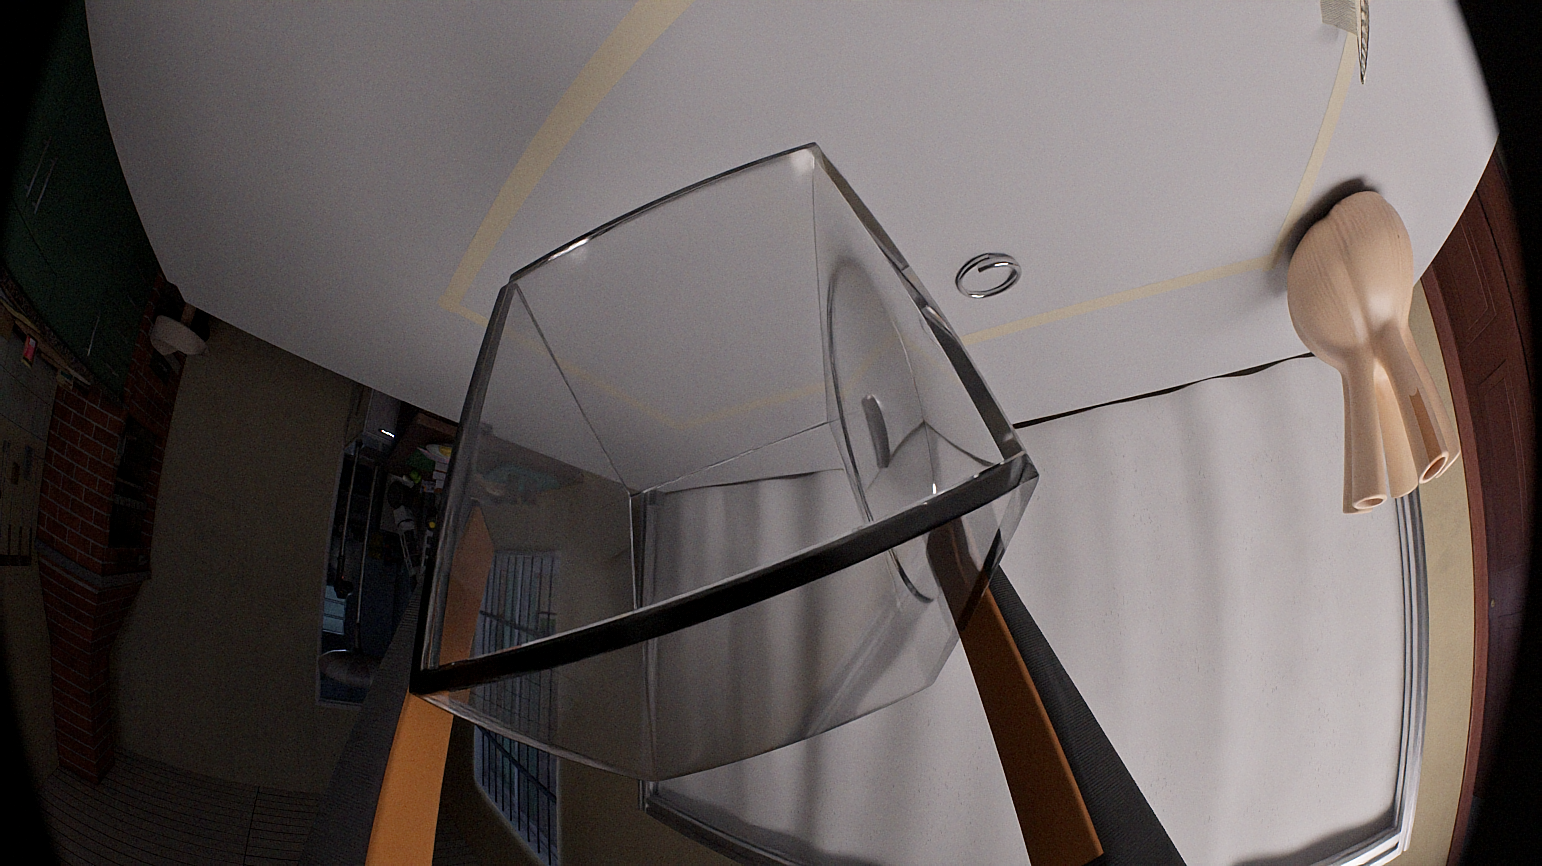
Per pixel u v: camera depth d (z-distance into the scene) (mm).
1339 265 155
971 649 67
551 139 280
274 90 162
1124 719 506
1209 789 370
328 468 2256
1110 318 424
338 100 198
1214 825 343
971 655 67
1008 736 55
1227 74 149
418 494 4102
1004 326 471
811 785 829
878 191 326
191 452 1289
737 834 880
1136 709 499
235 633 1447
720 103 265
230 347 1586
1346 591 264
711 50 232
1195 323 392
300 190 252
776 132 285
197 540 1281
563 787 1501
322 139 219
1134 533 565
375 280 393
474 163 287
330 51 164
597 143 289
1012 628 59
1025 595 675
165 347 815
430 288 422
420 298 436
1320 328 196
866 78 243
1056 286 395
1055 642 618
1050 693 51
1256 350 401
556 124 269
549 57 224
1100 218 303
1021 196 306
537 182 315
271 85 157
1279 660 343
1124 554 567
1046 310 433
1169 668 480
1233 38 127
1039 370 553
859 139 285
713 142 294
